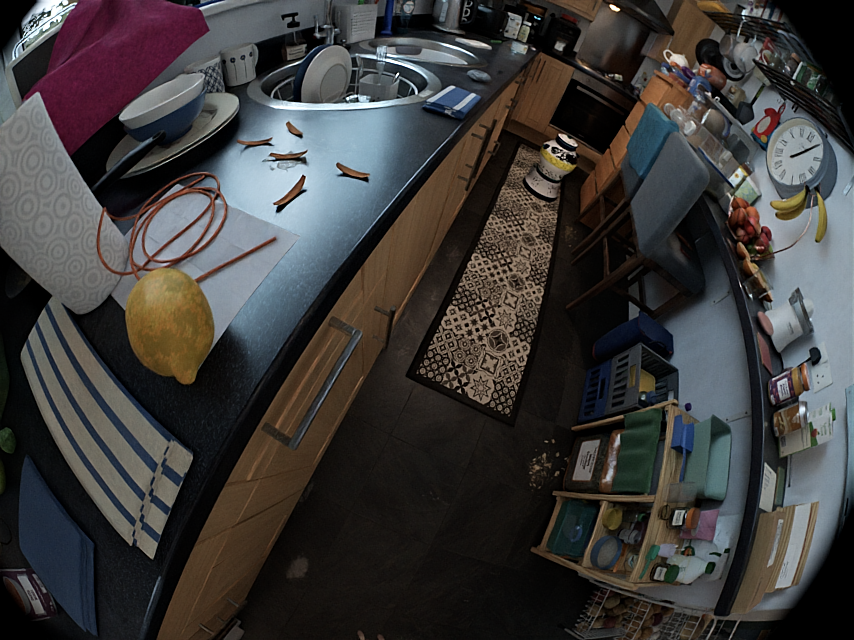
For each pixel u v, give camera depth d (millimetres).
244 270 249
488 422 1113
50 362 152
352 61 601
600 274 1605
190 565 189
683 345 953
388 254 482
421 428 1071
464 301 1351
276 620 621
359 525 874
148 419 164
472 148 799
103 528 113
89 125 217
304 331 241
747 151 545
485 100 519
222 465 180
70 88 131
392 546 851
